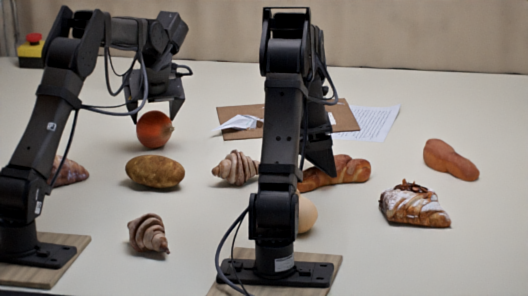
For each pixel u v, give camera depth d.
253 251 2.299
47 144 2.294
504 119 2.891
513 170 2.625
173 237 2.390
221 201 2.532
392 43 3.225
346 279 2.215
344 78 3.186
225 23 3.308
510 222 2.401
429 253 2.295
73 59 2.335
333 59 3.276
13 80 3.257
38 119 2.323
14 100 3.118
